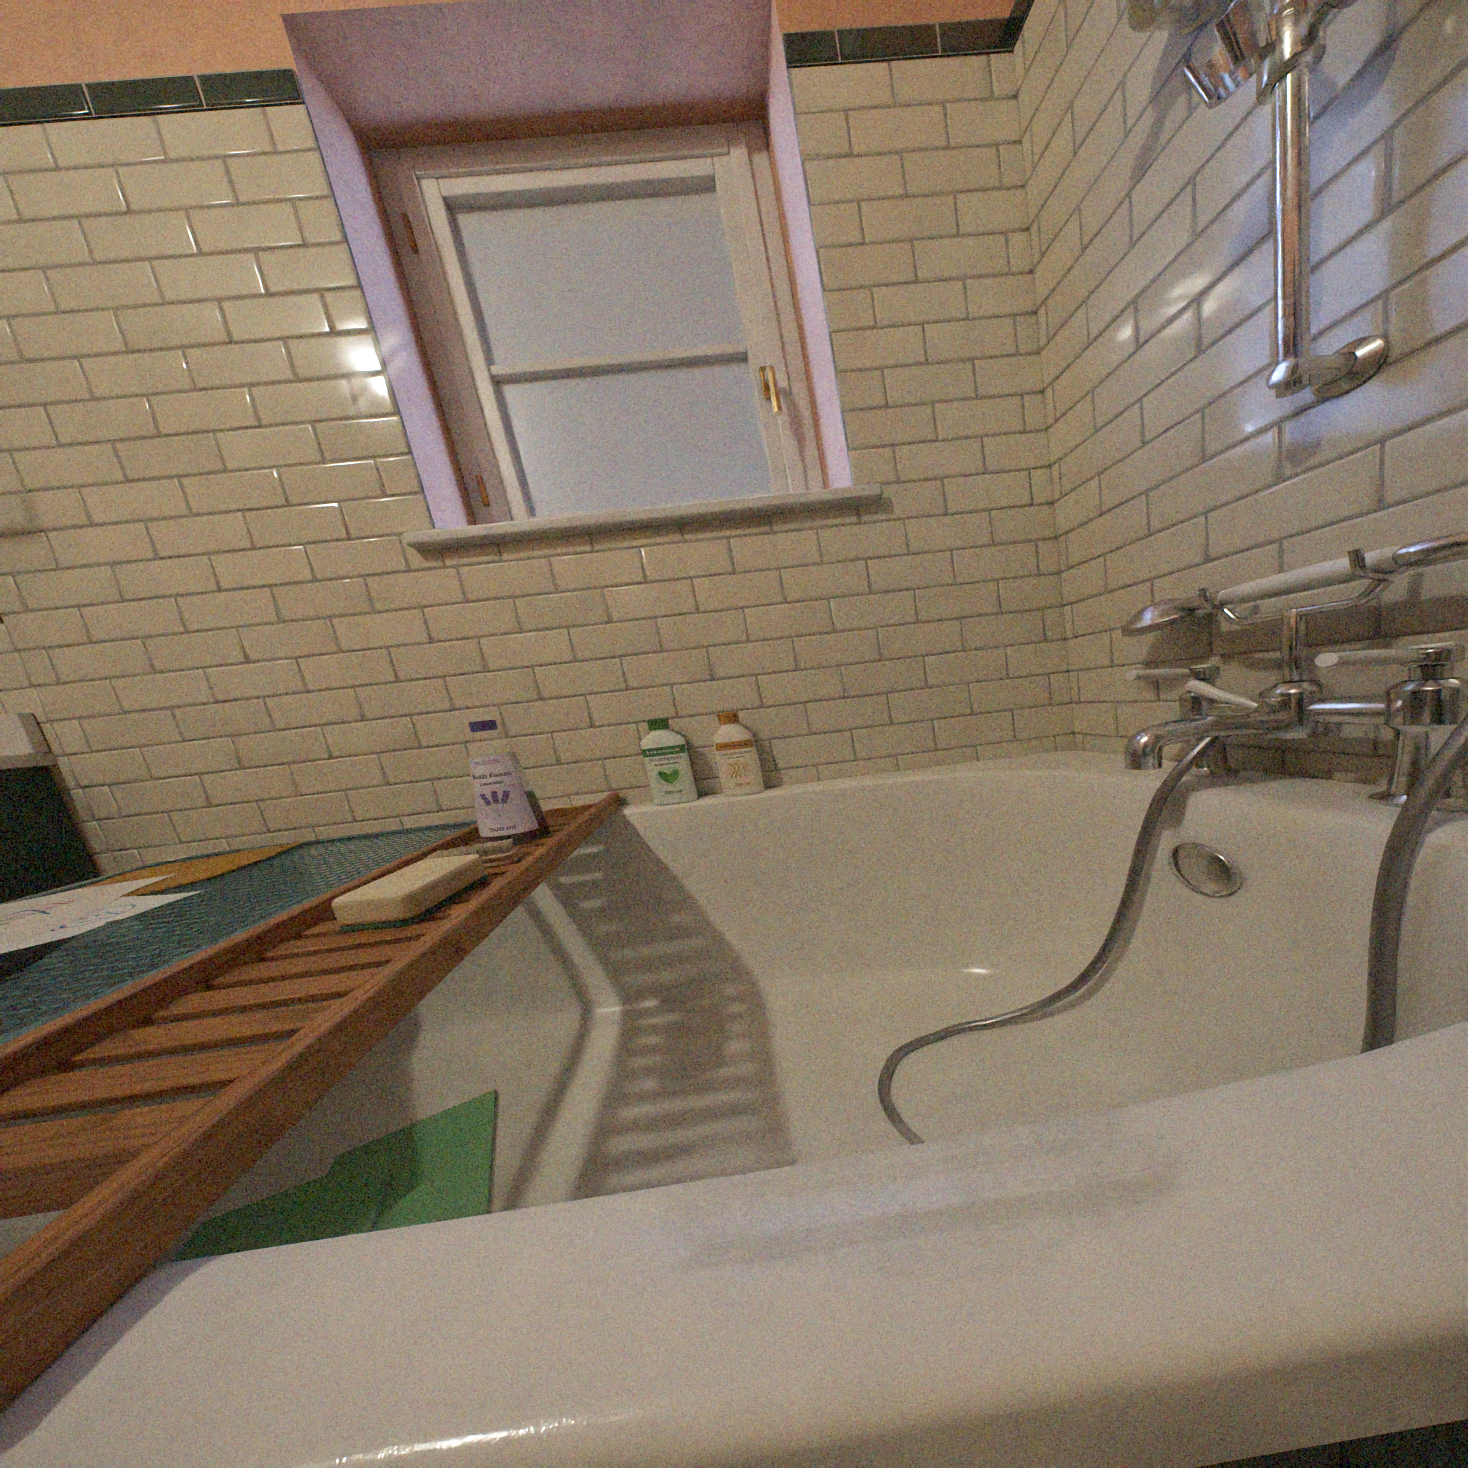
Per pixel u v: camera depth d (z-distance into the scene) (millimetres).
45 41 632
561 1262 130
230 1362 117
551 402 888
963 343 741
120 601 739
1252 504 511
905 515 778
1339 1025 381
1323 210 414
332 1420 105
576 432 898
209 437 708
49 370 684
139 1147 161
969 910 754
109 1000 264
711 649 797
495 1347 114
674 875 777
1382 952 340
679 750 768
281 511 729
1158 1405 99
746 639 797
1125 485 652
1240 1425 101
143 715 767
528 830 587
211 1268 141
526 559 760
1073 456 727
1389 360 395
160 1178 147
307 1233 451
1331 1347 101
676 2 672
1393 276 383
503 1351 113
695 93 773
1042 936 692
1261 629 528
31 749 746
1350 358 405
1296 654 453
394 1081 662
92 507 714
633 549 765
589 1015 747
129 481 713
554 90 749
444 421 861
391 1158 525
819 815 775
